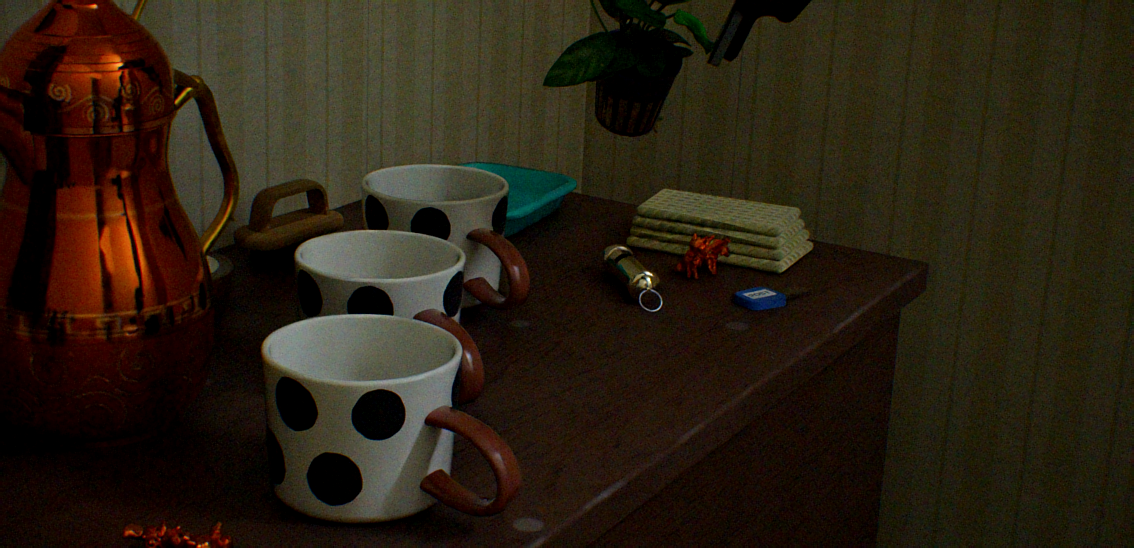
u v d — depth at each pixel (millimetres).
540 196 1306
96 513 787
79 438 846
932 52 1400
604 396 946
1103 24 1326
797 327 1066
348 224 1234
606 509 832
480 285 1061
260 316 1044
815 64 1454
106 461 840
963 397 1456
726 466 987
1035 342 1413
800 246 1205
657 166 1554
